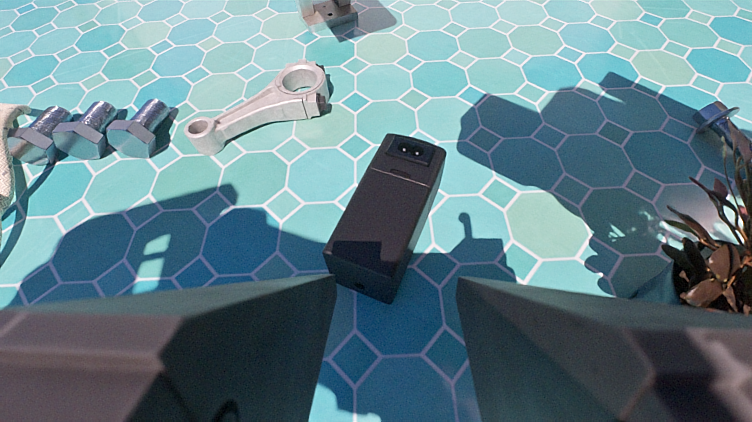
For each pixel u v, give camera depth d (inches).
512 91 11.18
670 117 10.30
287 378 2.75
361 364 6.94
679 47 12.13
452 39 12.86
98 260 8.43
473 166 9.57
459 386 6.66
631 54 12.01
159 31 13.97
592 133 10.07
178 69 12.52
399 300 7.62
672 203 8.69
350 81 11.76
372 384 6.74
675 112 10.41
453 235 8.44
